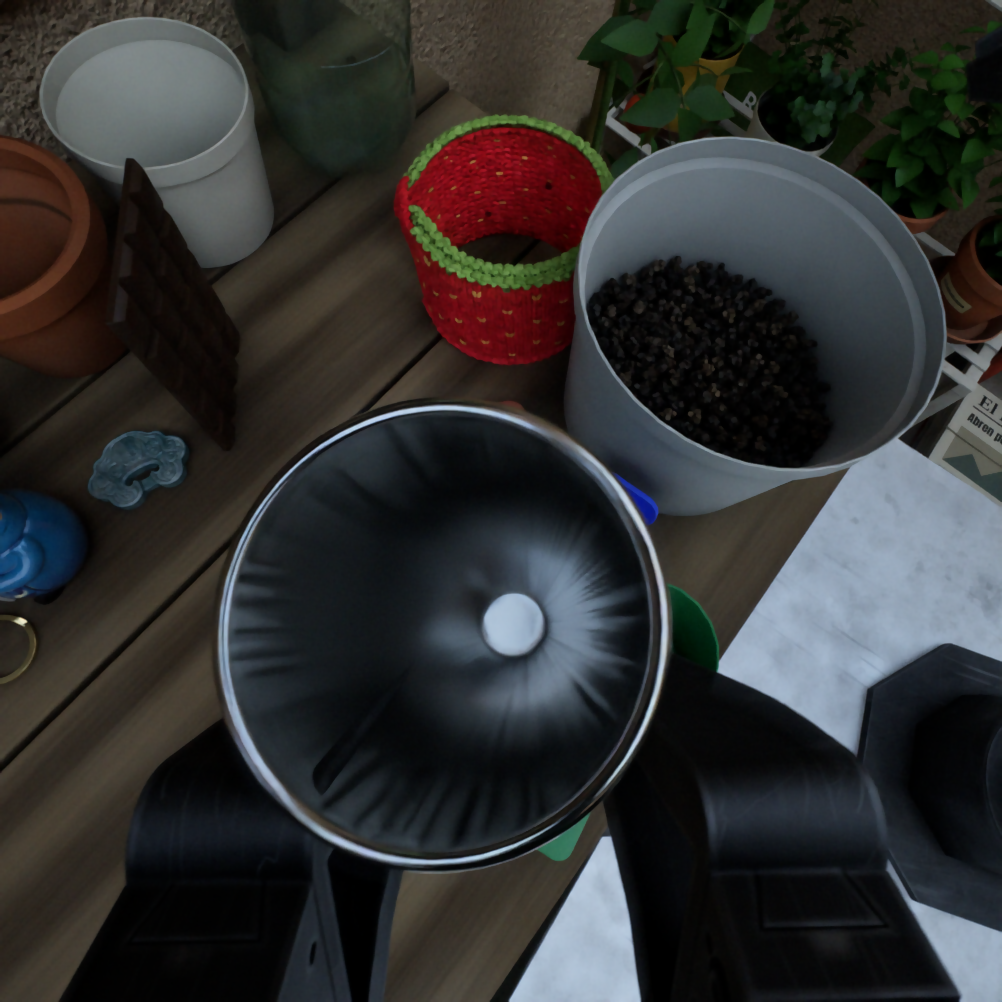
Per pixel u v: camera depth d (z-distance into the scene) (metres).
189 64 0.323
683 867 0.097
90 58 0.306
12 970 0.261
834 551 0.560
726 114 0.472
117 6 0.357
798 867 0.067
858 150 1.298
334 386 0.348
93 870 0.273
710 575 0.342
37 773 0.281
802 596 0.545
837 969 0.058
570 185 0.334
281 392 0.344
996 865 0.445
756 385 0.332
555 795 0.065
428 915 0.283
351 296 0.364
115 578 0.308
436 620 0.120
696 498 0.303
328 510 0.080
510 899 0.288
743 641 0.528
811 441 0.325
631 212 0.290
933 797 0.474
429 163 0.306
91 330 0.303
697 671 0.100
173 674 0.298
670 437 0.239
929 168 0.790
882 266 0.287
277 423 0.338
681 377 0.319
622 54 0.501
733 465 0.237
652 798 0.106
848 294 0.308
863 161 0.801
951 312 0.847
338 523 0.083
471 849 0.062
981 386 1.269
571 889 0.462
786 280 0.331
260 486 0.328
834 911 0.063
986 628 0.555
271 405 0.341
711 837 0.066
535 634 0.140
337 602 0.089
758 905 0.064
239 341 0.346
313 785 0.068
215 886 0.065
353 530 0.086
